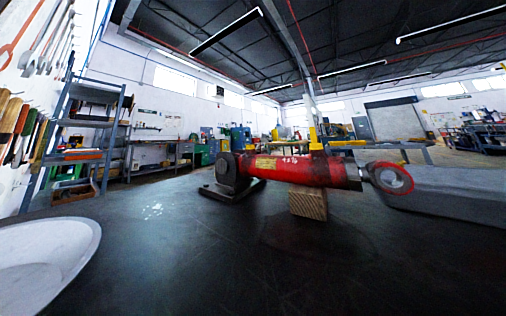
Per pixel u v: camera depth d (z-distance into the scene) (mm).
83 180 1389
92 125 1260
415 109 8017
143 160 3675
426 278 90
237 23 2992
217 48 4810
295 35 4584
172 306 84
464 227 133
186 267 114
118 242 142
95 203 229
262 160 271
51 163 890
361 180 177
